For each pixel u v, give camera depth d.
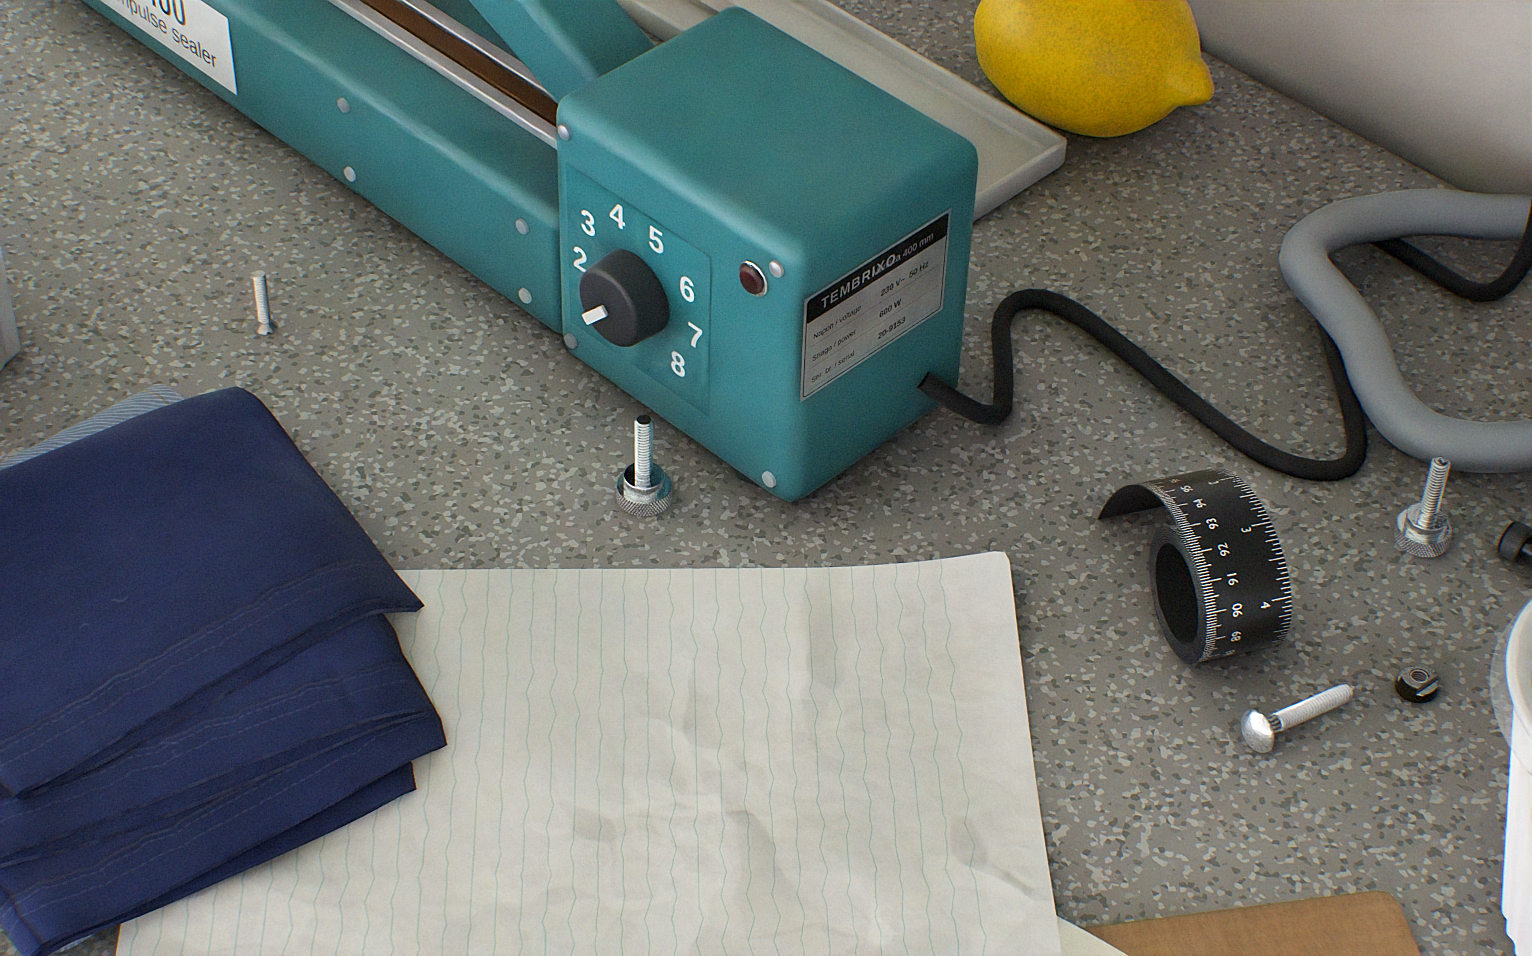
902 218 0.933
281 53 1.086
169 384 1.028
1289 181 1.137
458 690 0.924
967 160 0.947
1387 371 1.019
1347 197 1.130
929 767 0.906
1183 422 1.030
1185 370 1.051
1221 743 0.918
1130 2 1.107
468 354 1.045
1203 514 0.924
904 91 1.168
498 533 0.978
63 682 0.886
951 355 1.004
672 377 0.988
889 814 0.891
